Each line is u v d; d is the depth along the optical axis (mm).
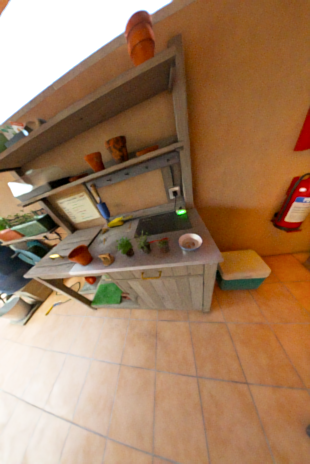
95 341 1054
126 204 977
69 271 681
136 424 640
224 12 388
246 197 842
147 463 534
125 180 844
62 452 616
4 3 591
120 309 1232
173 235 662
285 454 458
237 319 894
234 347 780
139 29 336
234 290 1061
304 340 707
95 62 497
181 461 517
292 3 357
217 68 479
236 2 371
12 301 1500
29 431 709
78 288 1633
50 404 794
